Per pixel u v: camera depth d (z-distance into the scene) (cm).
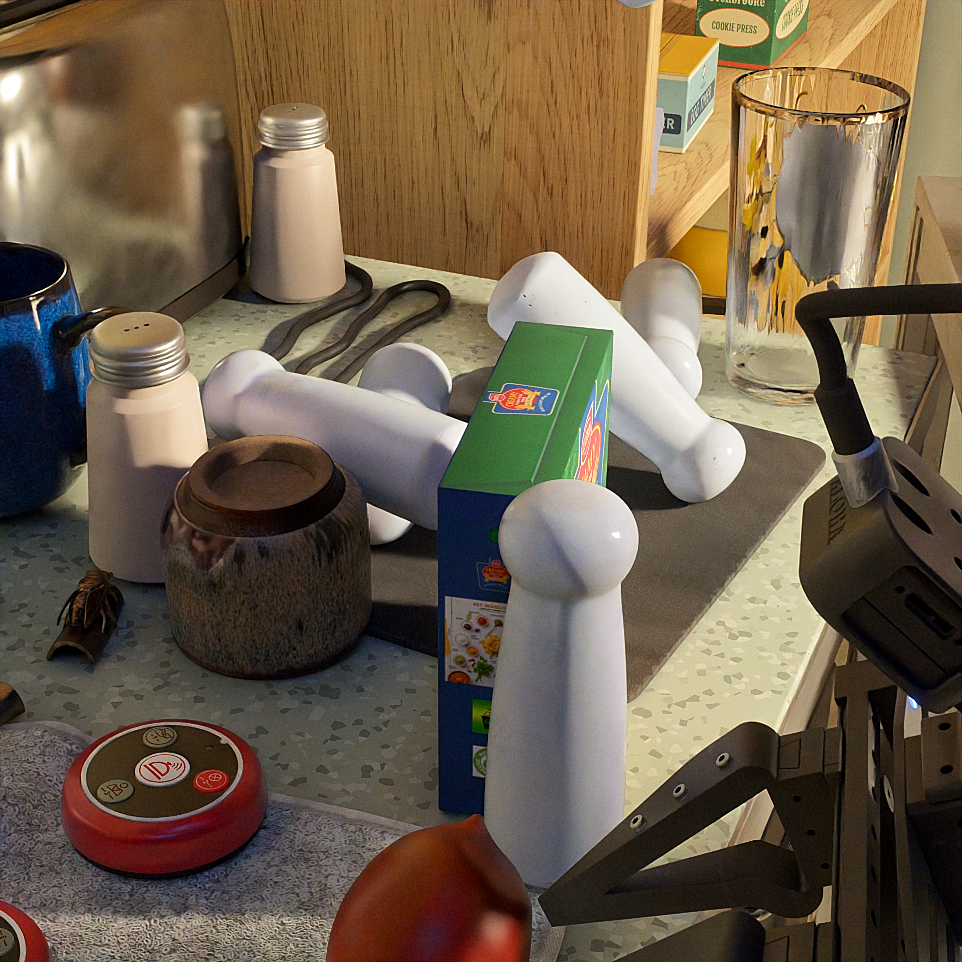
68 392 73.8
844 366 35.2
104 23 83.2
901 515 35.7
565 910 47.6
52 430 73.6
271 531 63.6
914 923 36.9
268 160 96.2
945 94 212.4
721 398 89.7
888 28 206.5
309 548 63.8
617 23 101.3
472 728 57.2
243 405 72.3
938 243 105.3
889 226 217.1
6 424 72.2
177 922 53.7
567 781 52.2
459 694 56.6
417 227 112.5
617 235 107.3
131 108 85.5
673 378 77.3
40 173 80.1
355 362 90.8
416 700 65.3
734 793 45.1
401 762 61.9
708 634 69.8
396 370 80.3
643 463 82.2
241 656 65.5
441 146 109.2
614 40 101.8
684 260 203.3
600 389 61.0
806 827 45.4
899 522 35.4
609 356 62.7
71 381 73.8
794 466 82.3
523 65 104.7
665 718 64.6
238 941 53.0
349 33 108.3
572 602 49.8
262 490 66.1
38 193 80.3
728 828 59.0
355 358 93.1
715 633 69.8
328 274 99.1
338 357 93.2
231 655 65.6
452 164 109.5
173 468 69.5
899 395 90.5
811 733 45.9
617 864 46.6
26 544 74.9
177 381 68.9
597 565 48.9
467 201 110.2
